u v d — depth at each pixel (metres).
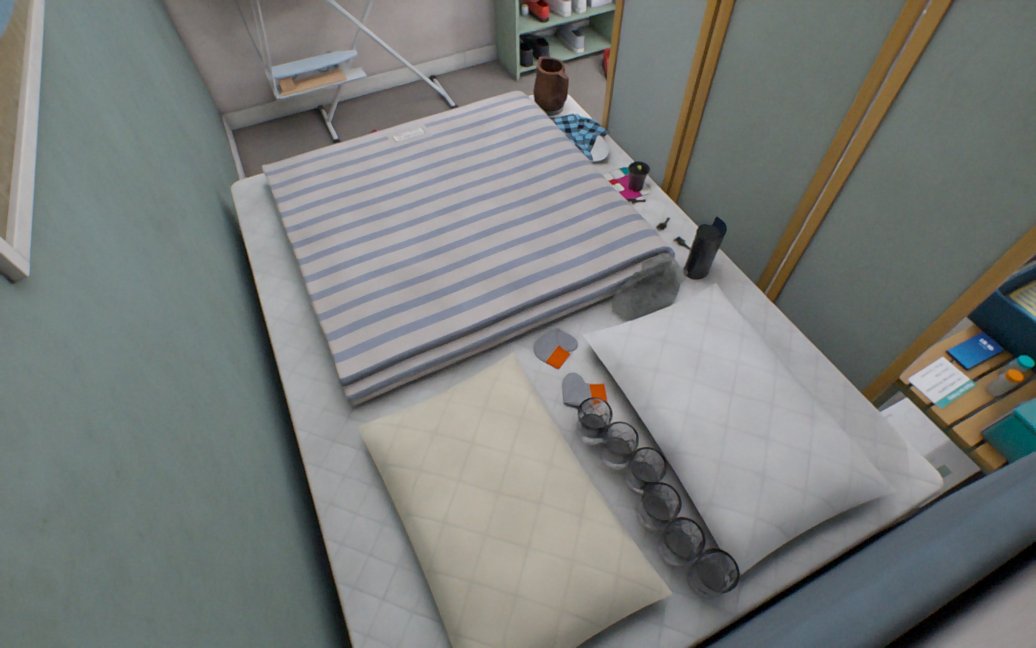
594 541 1.075
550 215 1.652
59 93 0.870
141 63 1.534
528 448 1.186
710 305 1.424
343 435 1.337
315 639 1.024
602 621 1.030
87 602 0.476
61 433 0.534
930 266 1.269
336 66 2.751
